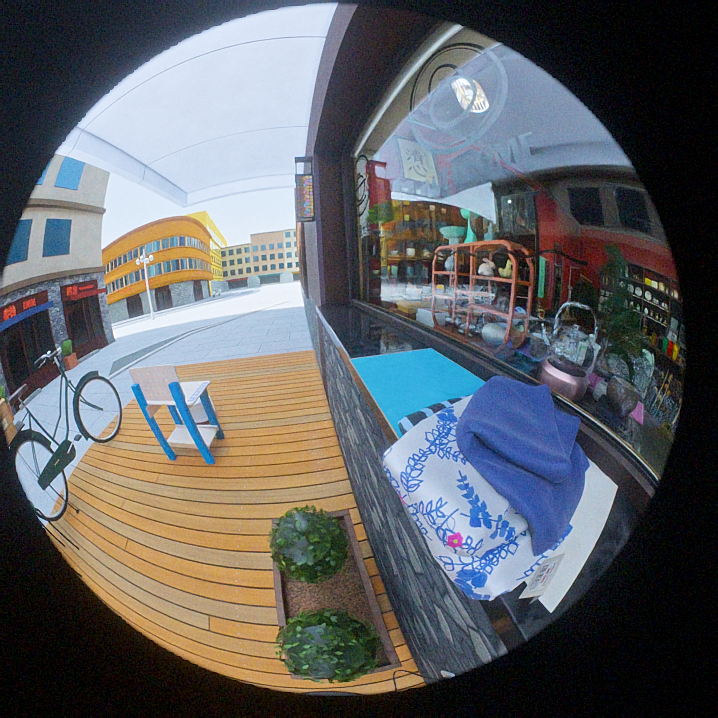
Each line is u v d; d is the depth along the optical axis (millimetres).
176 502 778
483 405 220
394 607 347
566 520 68
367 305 1167
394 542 392
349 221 1287
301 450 1320
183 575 379
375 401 349
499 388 259
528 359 522
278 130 1254
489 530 93
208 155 1339
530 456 128
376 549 583
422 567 237
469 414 203
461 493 134
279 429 1523
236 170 1884
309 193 1220
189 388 1159
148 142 637
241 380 2315
